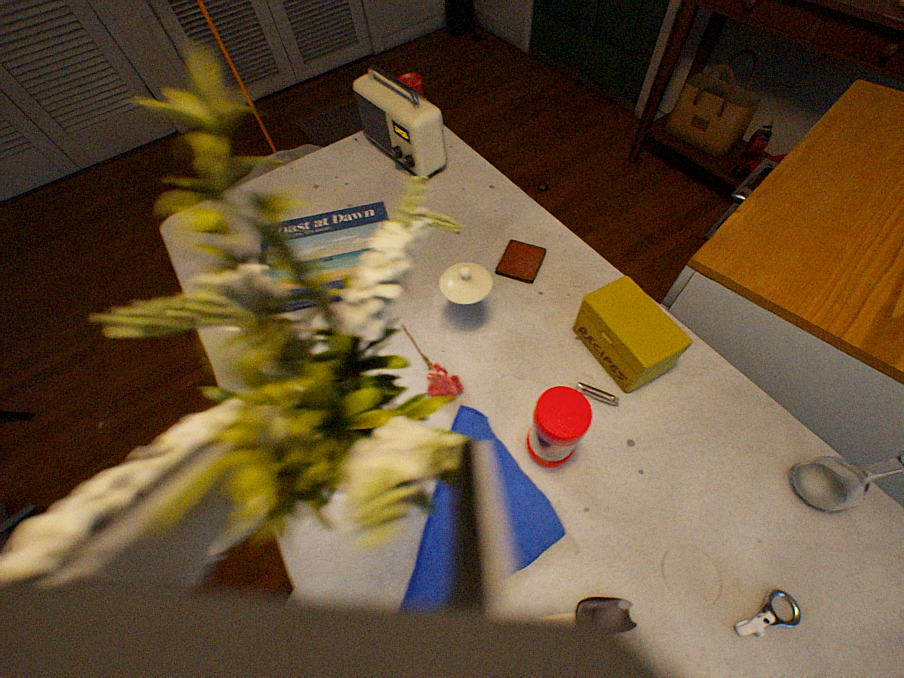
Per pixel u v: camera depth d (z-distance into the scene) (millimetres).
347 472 121
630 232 1804
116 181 2313
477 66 2636
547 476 603
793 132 1665
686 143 1808
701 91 1652
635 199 1906
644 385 663
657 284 1650
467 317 759
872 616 490
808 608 499
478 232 868
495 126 2288
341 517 597
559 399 495
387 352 734
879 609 493
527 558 540
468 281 636
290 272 149
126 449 1471
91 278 1932
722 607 506
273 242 124
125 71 2186
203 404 1539
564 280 784
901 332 626
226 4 2229
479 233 866
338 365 220
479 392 680
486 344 726
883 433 679
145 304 99
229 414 61
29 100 2064
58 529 112
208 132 92
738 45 1671
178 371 1624
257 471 74
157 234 2054
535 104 2365
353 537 582
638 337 597
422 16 2826
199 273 873
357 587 549
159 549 76
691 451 604
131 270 1937
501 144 2200
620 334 602
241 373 65
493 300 774
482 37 2829
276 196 120
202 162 2340
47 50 1989
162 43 2176
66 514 114
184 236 92
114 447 1479
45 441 1513
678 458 601
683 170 1980
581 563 543
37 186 2323
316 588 553
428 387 673
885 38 1113
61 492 1409
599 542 553
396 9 2704
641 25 1961
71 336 1760
